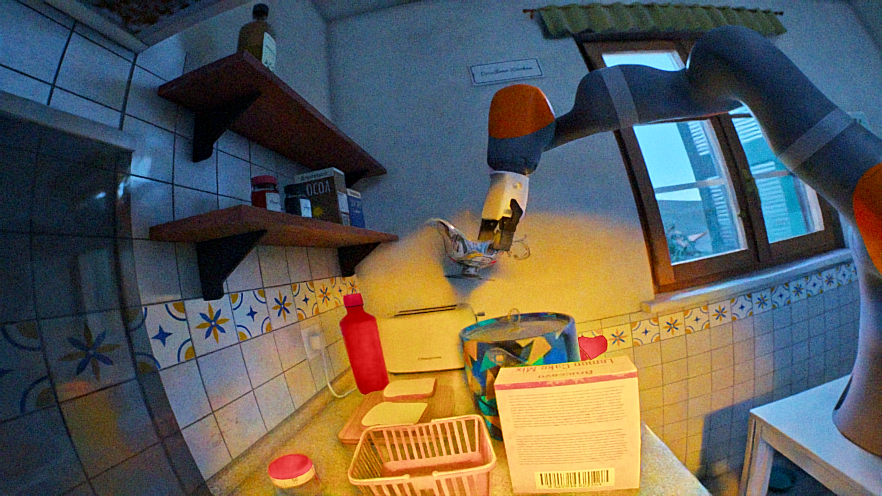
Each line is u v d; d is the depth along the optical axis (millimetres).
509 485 324
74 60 238
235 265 423
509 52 1091
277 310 611
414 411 544
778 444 338
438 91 1107
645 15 982
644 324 951
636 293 972
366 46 1161
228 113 449
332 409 632
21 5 164
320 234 576
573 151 1035
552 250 1017
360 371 709
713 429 872
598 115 516
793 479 637
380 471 373
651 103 467
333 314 848
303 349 661
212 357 409
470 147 1075
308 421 569
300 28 931
